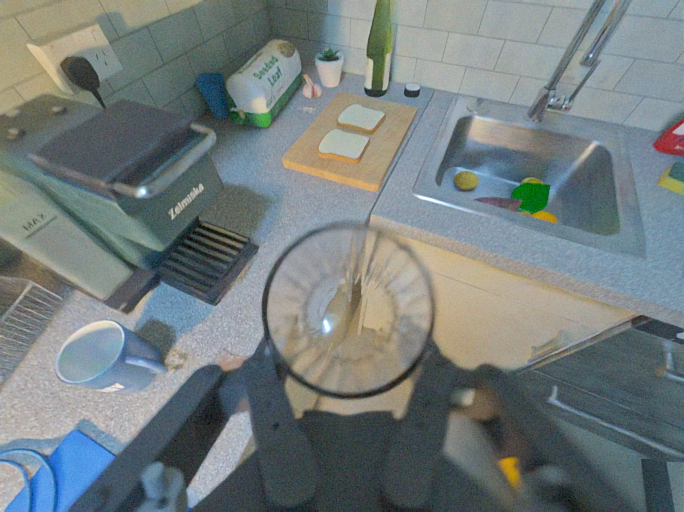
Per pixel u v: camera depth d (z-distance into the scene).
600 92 0.752
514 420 0.090
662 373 0.565
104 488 0.072
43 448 0.378
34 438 0.385
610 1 0.630
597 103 0.772
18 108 0.398
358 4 0.824
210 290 0.464
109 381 0.355
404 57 0.878
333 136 0.711
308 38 0.952
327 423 0.090
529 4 0.684
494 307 0.748
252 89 0.703
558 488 0.072
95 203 0.314
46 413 0.401
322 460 0.079
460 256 0.654
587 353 0.705
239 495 0.071
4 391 0.418
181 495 0.079
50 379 0.427
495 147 0.856
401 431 0.080
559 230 0.575
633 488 1.051
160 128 0.323
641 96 0.726
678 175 0.619
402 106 0.813
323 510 0.066
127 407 0.404
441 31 0.793
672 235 0.567
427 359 0.118
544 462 0.078
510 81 0.814
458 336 0.955
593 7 0.599
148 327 0.471
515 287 0.657
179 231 0.377
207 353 0.446
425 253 0.697
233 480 0.074
